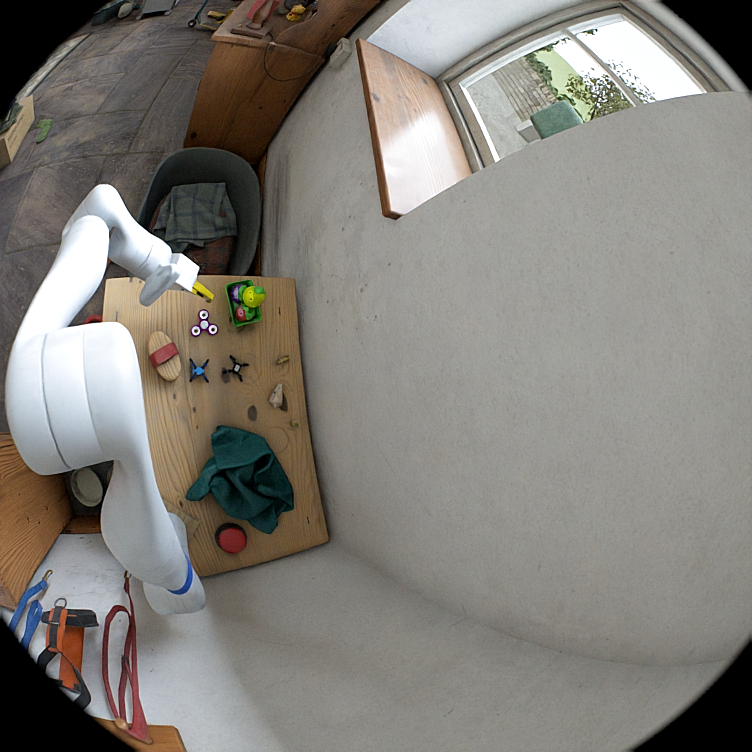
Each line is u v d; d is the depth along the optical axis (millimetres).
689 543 154
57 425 83
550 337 319
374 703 228
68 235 151
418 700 229
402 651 354
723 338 147
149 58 698
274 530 705
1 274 402
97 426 106
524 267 336
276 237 1035
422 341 488
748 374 120
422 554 516
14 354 65
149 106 861
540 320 328
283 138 1036
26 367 69
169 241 1004
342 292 670
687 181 141
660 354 212
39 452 72
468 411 424
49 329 113
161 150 989
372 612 480
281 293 801
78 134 567
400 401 540
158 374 574
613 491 252
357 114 585
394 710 211
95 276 178
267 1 338
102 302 867
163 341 559
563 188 272
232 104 811
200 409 635
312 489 795
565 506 302
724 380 148
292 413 789
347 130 624
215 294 681
